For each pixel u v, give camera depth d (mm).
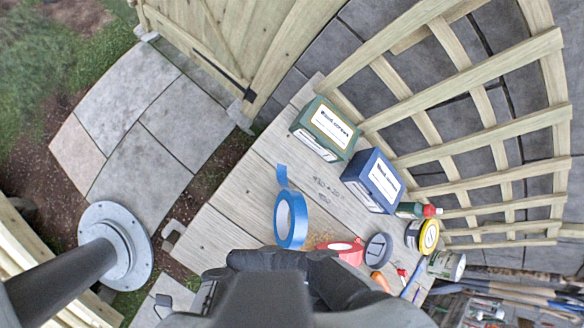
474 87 219
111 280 684
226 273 99
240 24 588
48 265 252
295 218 282
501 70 157
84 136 742
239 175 356
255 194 364
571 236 189
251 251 115
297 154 403
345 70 347
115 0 793
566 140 129
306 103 425
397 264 490
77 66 695
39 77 552
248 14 530
